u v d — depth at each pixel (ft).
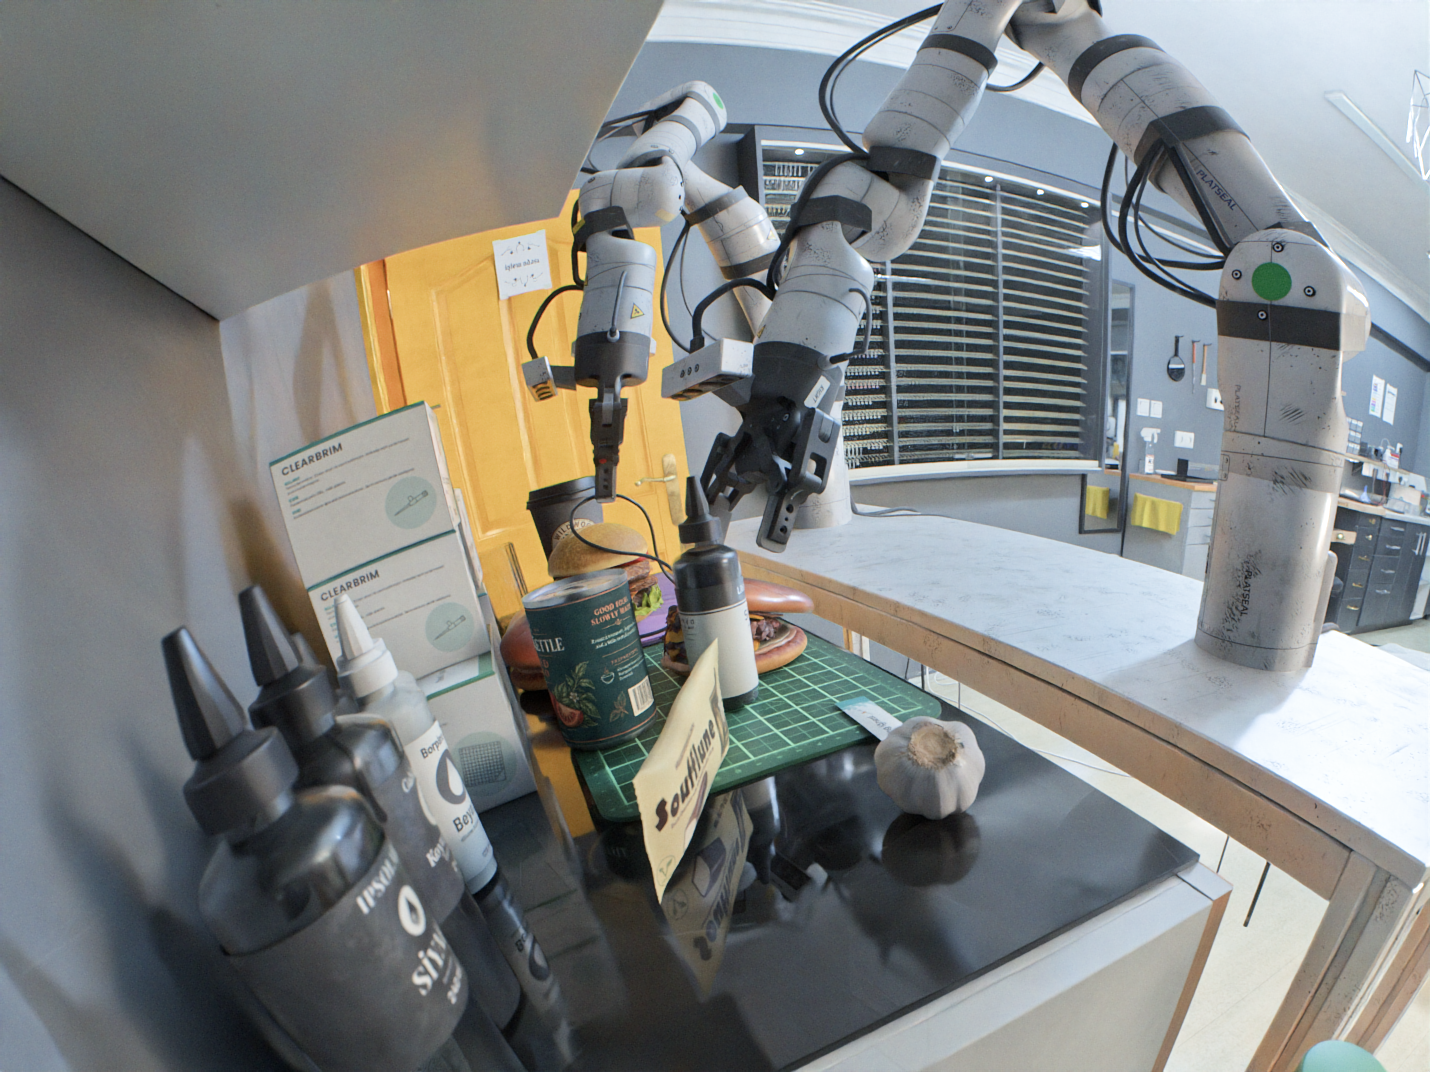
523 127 0.397
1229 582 1.368
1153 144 0.755
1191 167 0.768
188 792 0.297
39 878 0.255
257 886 0.336
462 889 0.664
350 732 0.496
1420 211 4.398
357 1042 0.436
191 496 0.529
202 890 0.335
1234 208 0.852
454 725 1.037
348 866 0.395
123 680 0.396
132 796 0.412
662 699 1.465
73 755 0.309
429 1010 0.488
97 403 0.252
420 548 0.925
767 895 0.925
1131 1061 1.099
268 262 0.421
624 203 1.136
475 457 4.499
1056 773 1.143
